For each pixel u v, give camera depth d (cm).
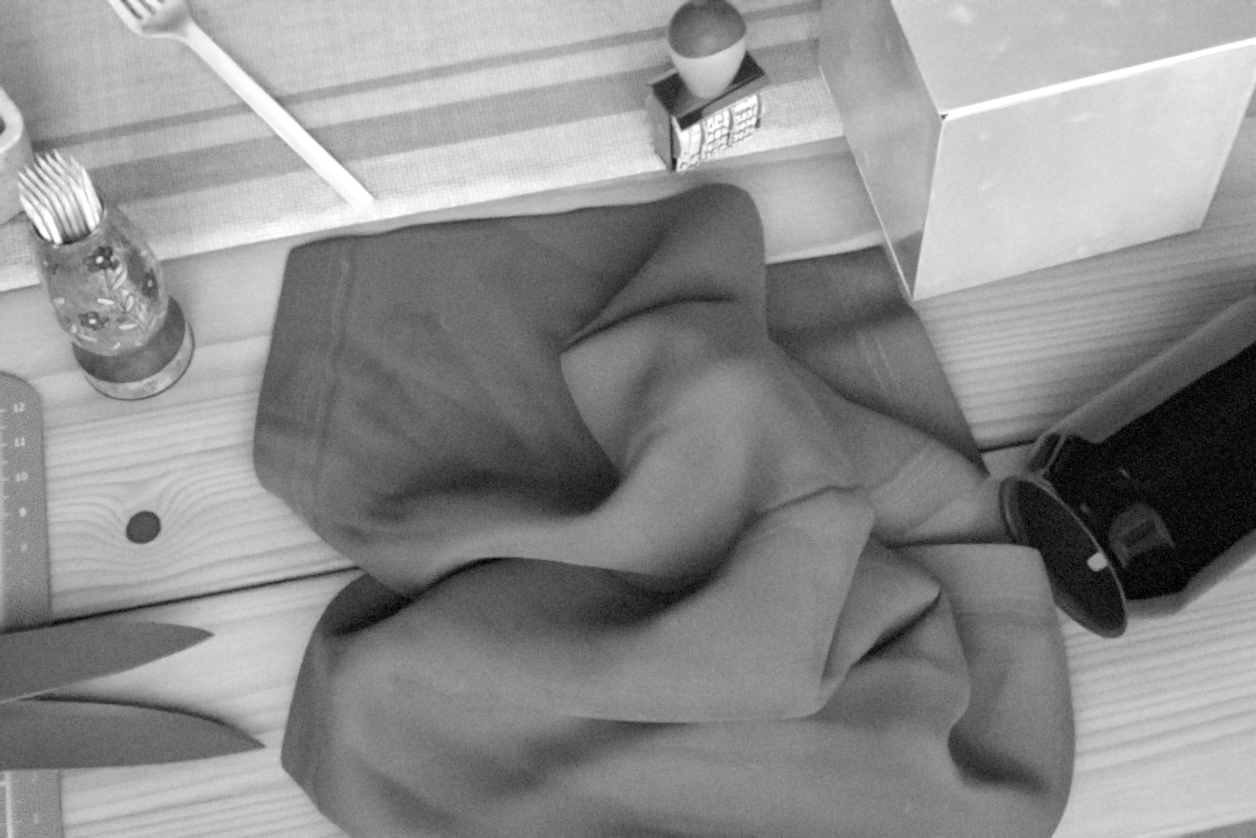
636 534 59.1
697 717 57.5
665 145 68.1
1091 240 66.7
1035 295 67.2
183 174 70.1
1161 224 67.0
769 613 56.8
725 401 59.3
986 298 67.2
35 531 63.9
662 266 63.9
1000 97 58.2
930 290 66.7
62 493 64.8
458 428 65.2
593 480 63.4
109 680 61.9
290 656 62.1
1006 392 65.6
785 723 59.0
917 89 59.7
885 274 67.4
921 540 63.4
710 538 60.3
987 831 57.4
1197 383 58.4
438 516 60.7
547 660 57.6
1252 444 57.6
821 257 67.9
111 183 69.9
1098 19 59.4
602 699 57.0
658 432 58.9
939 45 59.1
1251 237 68.1
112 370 65.2
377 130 70.7
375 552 61.5
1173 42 59.0
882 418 62.6
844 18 66.0
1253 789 59.5
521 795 58.7
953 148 59.4
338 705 58.5
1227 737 60.3
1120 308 66.9
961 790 56.9
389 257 68.2
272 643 62.4
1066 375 65.9
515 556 60.7
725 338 60.3
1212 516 57.2
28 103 71.6
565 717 60.6
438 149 70.3
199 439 65.6
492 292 67.5
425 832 58.1
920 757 57.0
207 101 71.5
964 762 59.0
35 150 70.6
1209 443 57.4
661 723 60.1
